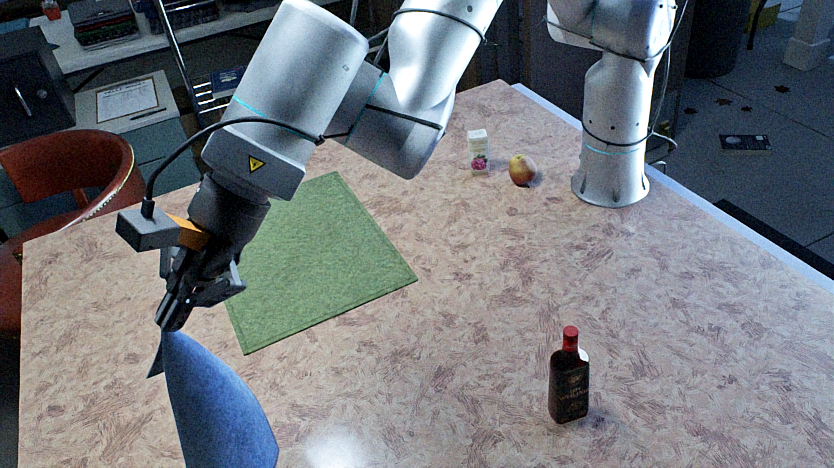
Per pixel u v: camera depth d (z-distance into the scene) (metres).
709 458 0.862
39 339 1.192
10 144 2.291
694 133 2.968
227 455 0.781
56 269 1.354
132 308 1.230
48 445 1.001
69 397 1.073
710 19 3.158
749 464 0.849
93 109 2.454
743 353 0.989
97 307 1.244
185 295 0.671
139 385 1.076
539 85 2.302
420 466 0.901
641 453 0.878
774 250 1.161
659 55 1.134
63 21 2.972
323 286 1.211
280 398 1.021
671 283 1.121
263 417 0.854
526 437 0.917
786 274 1.107
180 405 0.738
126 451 0.976
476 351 1.051
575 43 1.181
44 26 2.946
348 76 0.646
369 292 1.184
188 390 0.729
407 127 0.720
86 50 2.605
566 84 2.376
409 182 1.460
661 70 2.642
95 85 4.225
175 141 2.424
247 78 0.631
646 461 0.868
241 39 4.585
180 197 1.520
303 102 0.623
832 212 2.435
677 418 0.914
